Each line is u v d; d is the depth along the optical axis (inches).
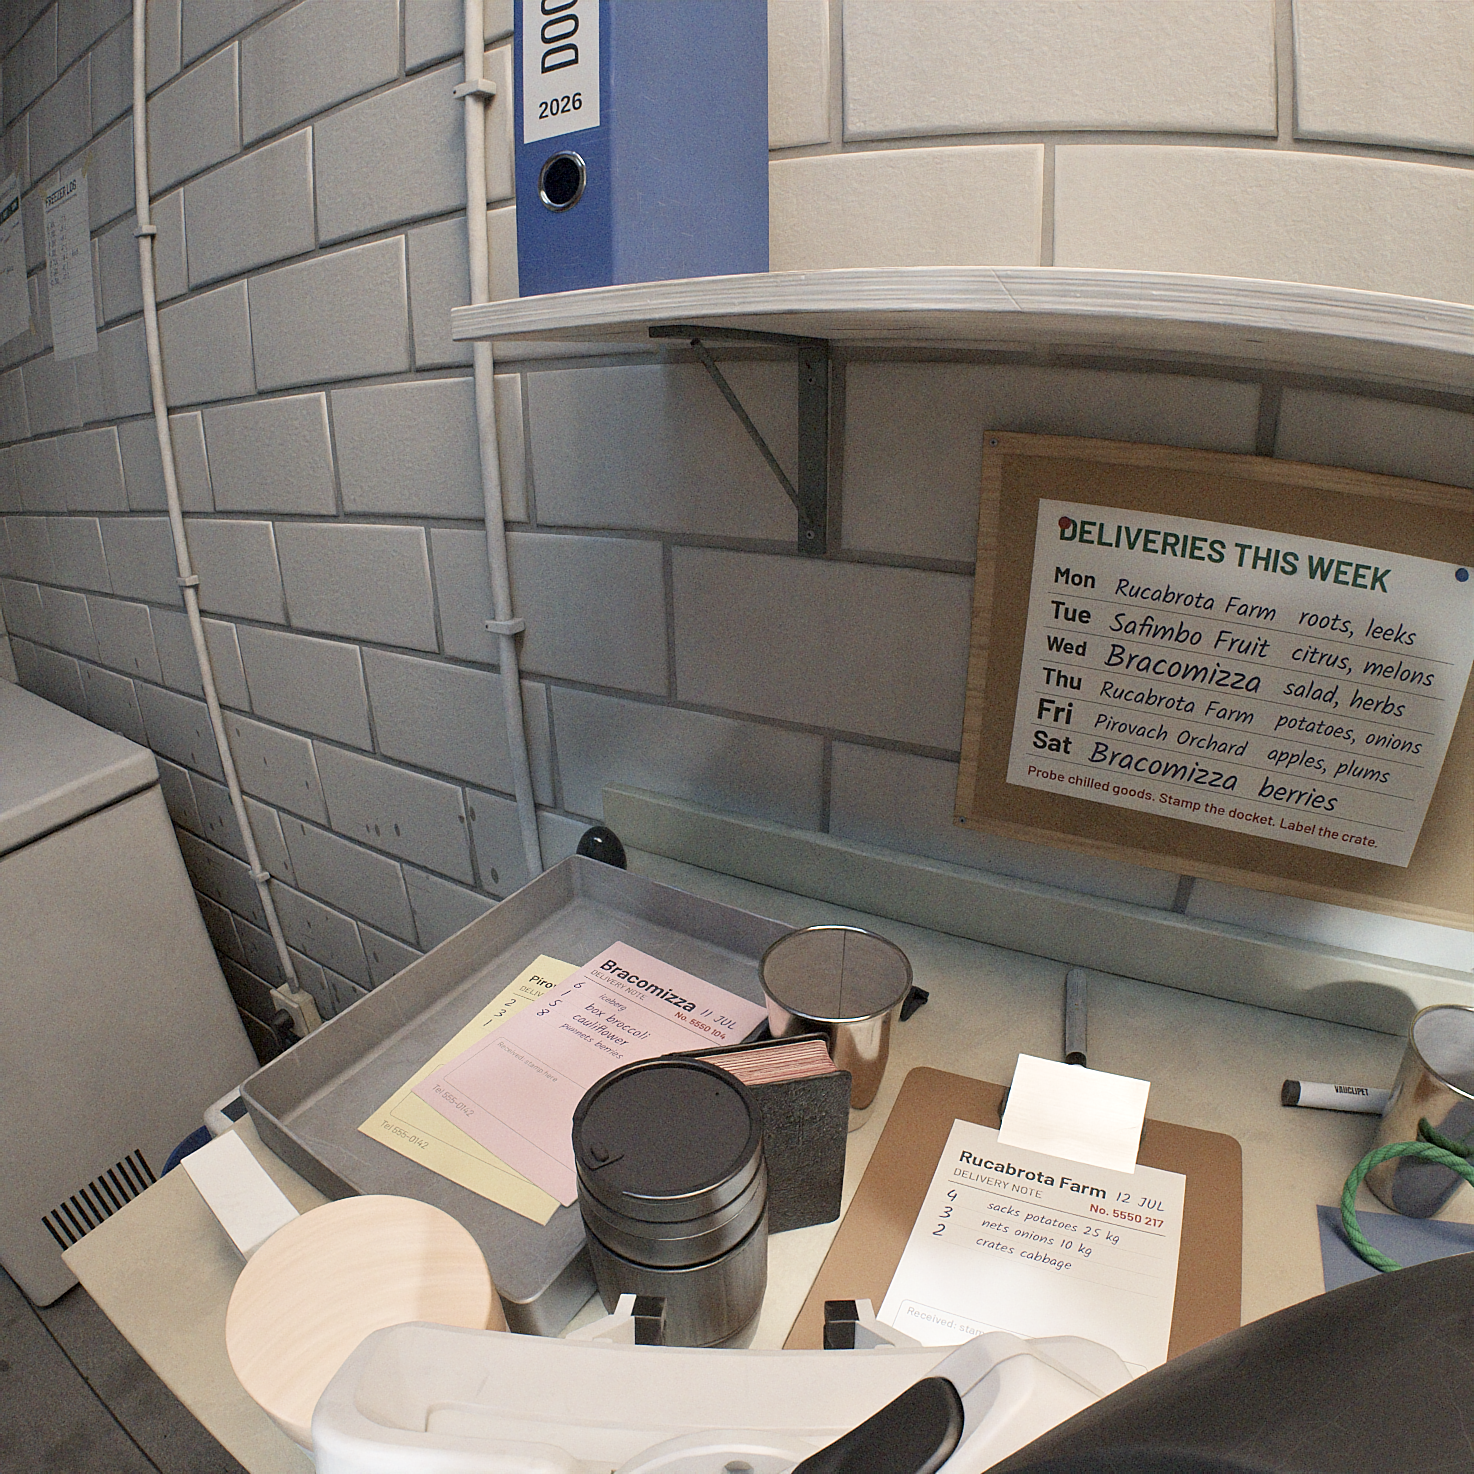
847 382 23.34
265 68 28.83
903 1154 18.93
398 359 30.76
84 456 46.63
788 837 28.86
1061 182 18.72
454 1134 19.15
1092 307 12.04
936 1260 16.06
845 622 26.00
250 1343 9.11
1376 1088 19.31
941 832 27.00
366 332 31.07
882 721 26.59
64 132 37.71
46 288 43.54
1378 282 16.08
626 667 30.65
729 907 25.63
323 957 51.21
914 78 19.20
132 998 46.01
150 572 46.30
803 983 20.94
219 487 39.47
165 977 48.19
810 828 29.38
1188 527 19.80
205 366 37.01
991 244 20.11
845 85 20.05
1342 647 18.87
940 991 24.67
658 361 25.94
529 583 31.44
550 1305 14.04
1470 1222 14.85
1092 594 21.57
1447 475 16.83
